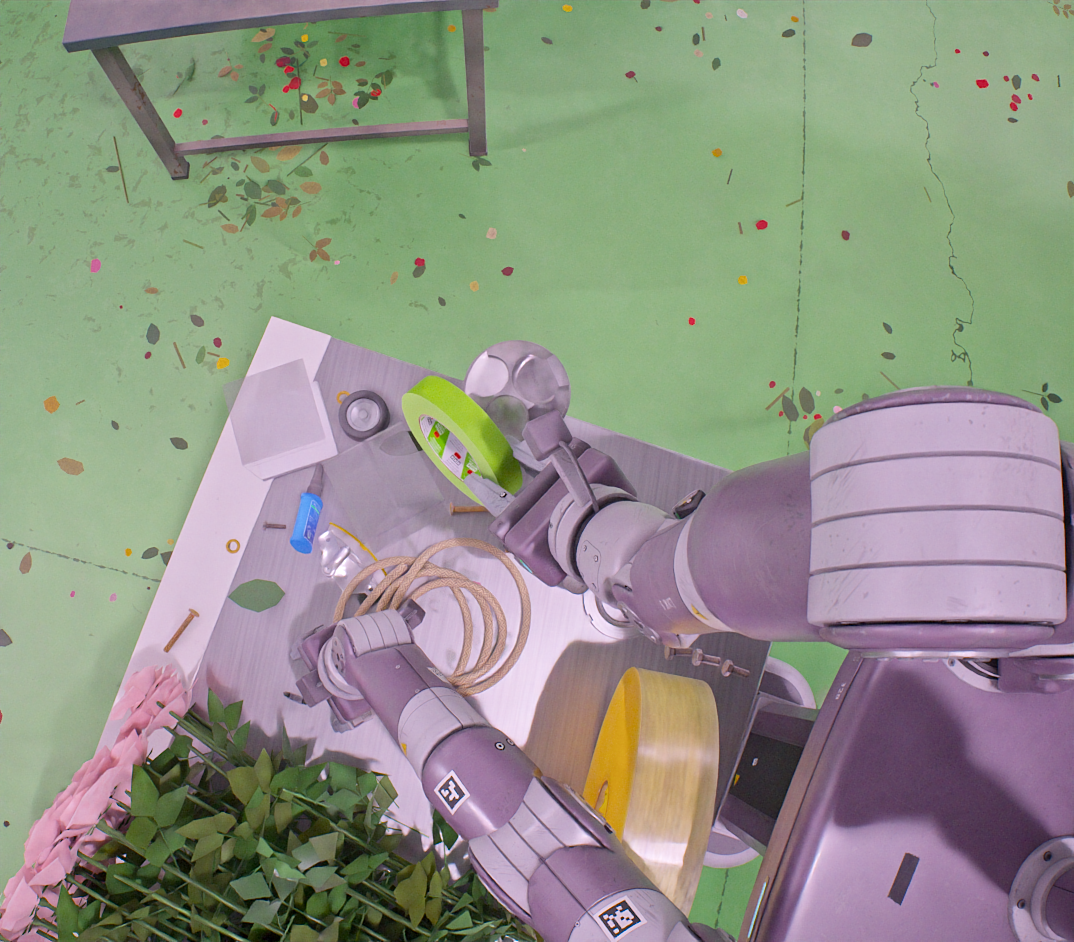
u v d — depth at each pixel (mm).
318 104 2259
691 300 2032
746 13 2266
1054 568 247
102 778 790
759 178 2114
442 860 956
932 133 2124
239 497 1100
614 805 750
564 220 2113
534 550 619
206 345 2081
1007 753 526
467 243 2112
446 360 2030
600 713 995
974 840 511
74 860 770
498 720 1002
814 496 298
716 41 2243
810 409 1934
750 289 2030
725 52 2231
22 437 2046
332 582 1063
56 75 2362
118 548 1951
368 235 2136
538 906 529
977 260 2012
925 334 1967
